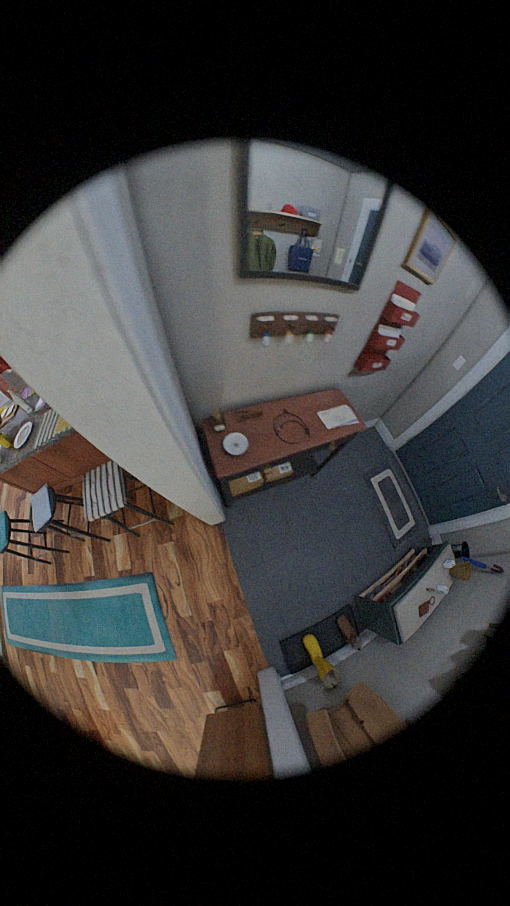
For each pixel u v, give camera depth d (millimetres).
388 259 315
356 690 437
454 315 517
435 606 611
